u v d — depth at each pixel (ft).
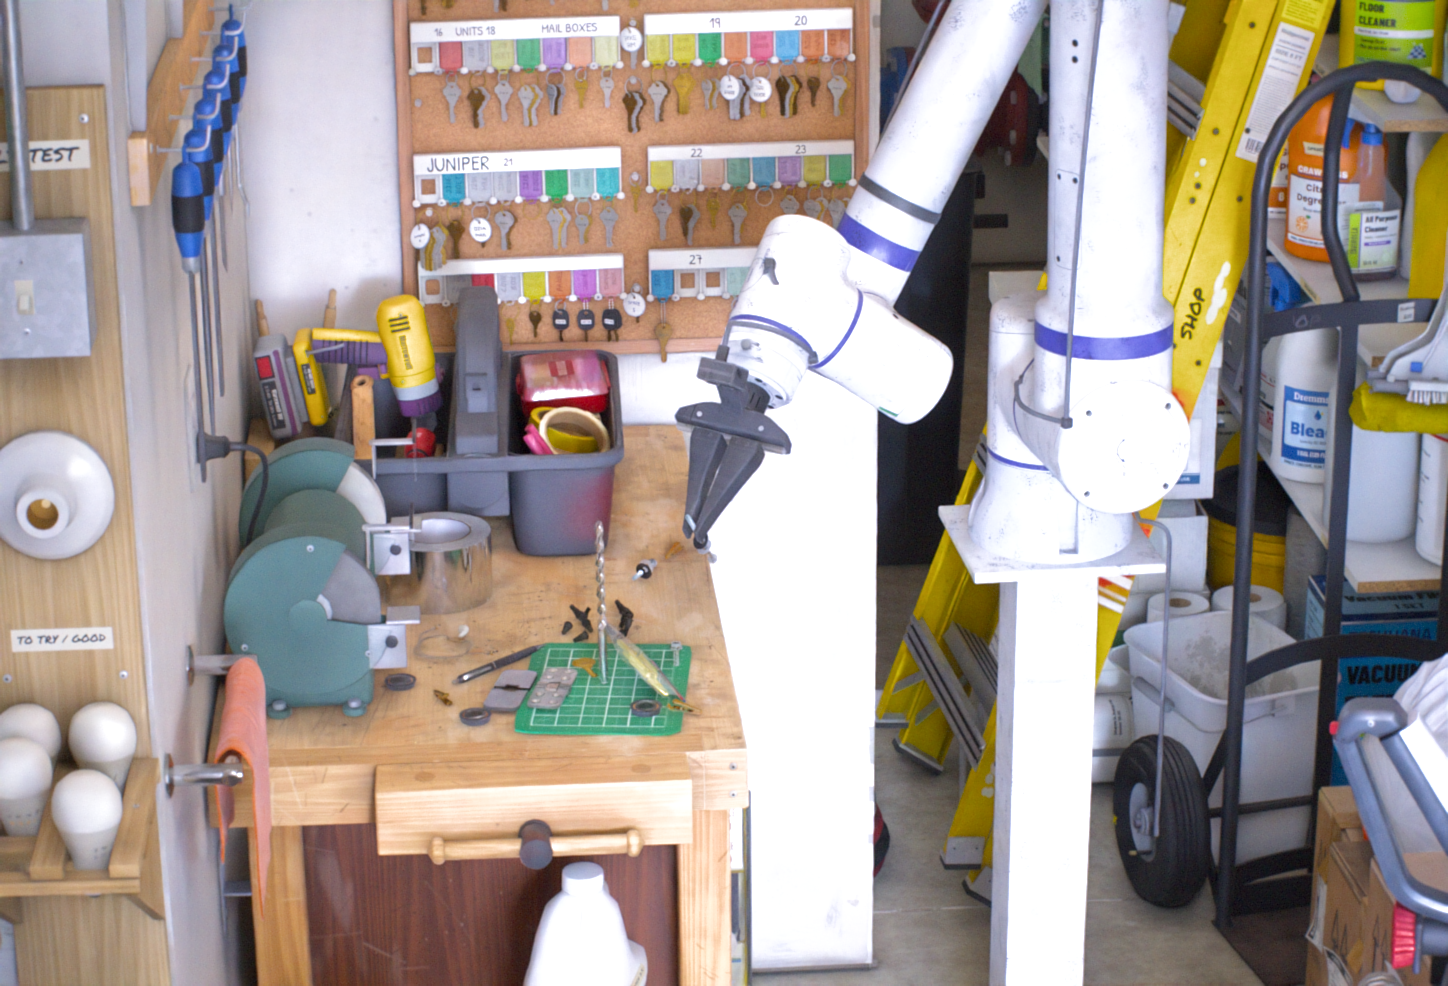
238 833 12.199
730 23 13.497
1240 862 16.077
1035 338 11.947
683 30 13.490
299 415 13.163
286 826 11.186
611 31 13.466
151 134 9.235
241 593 10.807
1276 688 16.517
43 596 9.167
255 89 13.489
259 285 13.776
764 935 15.019
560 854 10.596
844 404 14.177
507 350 13.918
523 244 13.783
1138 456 11.841
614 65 13.556
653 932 11.753
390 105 13.562
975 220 20.613
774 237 11.592
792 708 14.643
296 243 13.728
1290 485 16.582
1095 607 12.783
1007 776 13.083
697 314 13.953
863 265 12.013
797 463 14.251
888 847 16.081
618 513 13.043
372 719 11.153
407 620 10.891
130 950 9.565
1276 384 16.622
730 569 14.392
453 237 13.724
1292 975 14.980
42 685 9.258
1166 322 11.802
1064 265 11.740
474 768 10.776
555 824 10.693
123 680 9.274
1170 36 15.695
